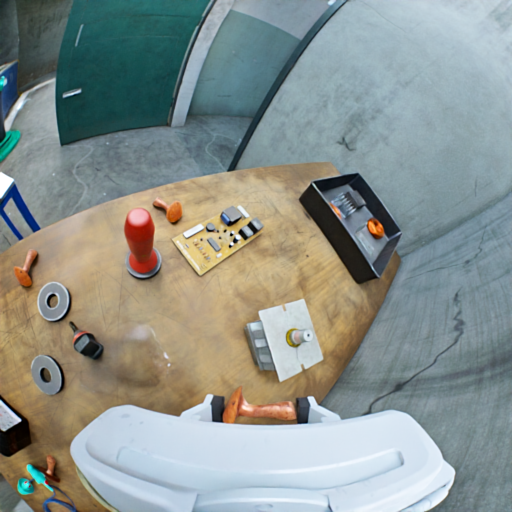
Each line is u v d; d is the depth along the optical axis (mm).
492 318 162
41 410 111
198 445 75
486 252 280
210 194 391
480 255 297
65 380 158
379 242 646
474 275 274
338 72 567
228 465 64
